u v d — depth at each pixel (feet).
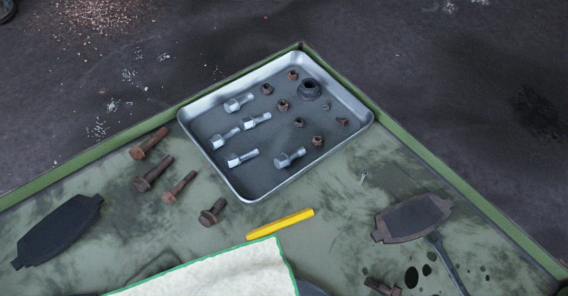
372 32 6.662
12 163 4.938
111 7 6.777
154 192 1.766
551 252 4.538
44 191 1.740
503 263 1.639
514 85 6.079
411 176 1.866
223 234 1.665
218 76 5.942
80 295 1.449
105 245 1.619
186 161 1.865
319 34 6.584
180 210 1.721
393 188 1.825
